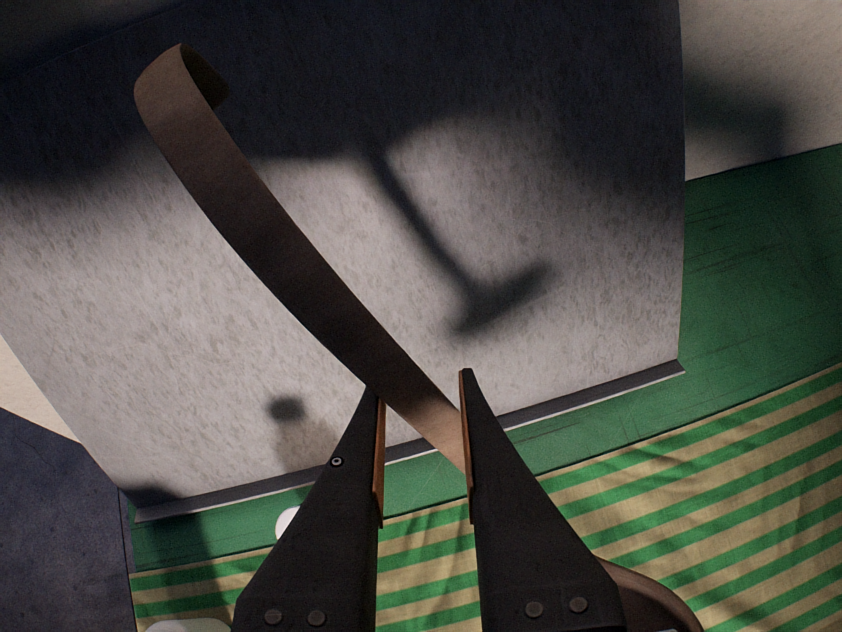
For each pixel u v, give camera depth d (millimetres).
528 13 275
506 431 438
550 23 279
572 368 418
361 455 167
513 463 161
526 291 372
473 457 166
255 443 406
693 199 508
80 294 317
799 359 432
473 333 383
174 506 423
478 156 315
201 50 258
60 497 1267
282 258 155
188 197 299
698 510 393
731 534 381
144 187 290
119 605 1142
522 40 282
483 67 288
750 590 361
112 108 264
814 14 351
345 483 158
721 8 335
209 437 396
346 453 168
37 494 1275
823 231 479
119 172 283
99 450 387
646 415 430
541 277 368
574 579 127
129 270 315
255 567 411
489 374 406
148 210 298
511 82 294
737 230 489
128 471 403
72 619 1131
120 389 360
